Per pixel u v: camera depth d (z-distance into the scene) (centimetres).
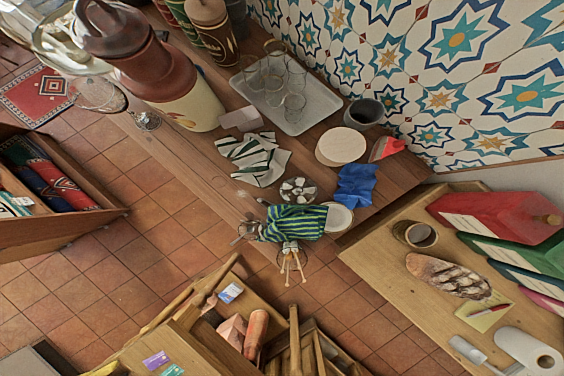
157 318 86.6
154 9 46.7
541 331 42.6
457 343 42.2
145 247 131.5
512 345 39.1
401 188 44.5
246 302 114.1
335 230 40.5
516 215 28.3
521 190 33.3
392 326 129.1
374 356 128.0
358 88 40.0
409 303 42.8
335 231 40.4
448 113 30.4
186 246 131.7
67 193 112.8
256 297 114.3
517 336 39.7
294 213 40.1
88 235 131.8
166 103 30.8
